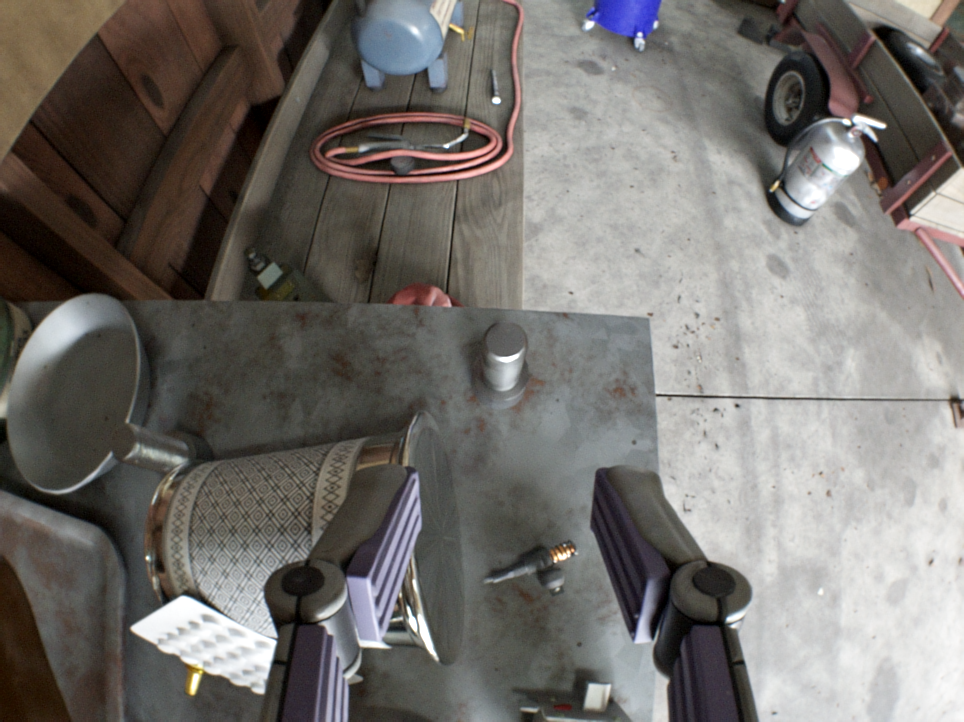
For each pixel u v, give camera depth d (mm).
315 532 141
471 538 228
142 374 229
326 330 266
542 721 172
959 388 1211
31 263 403
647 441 247
